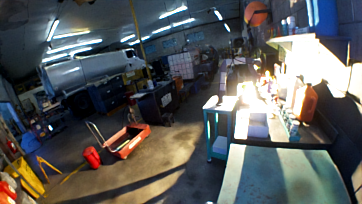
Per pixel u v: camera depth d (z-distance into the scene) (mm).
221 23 12482
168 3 6511
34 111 8822
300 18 718
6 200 512
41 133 3199
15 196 694
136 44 18858
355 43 234
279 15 1190
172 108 3218
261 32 2505
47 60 8640
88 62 5405
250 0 3026
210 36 13824
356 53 242
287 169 421
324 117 533
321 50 540
